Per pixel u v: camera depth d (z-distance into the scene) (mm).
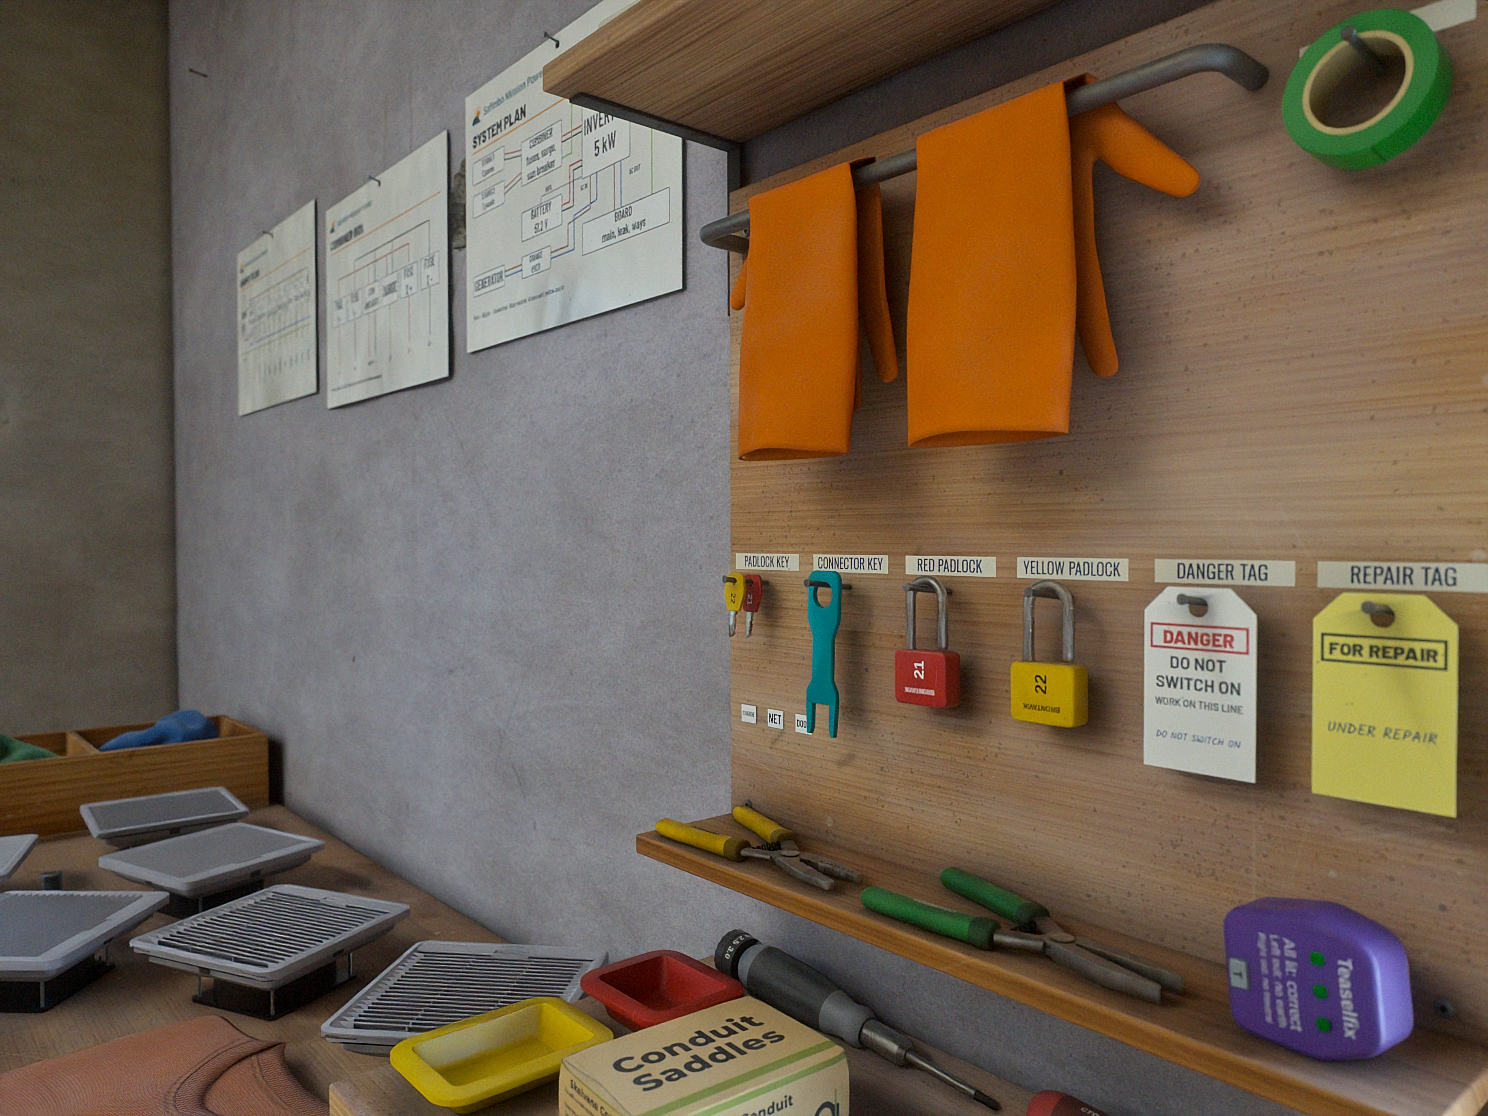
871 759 702
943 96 676
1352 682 455
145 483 2211
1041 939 527
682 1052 554
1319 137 454
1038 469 601
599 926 1000
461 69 1193
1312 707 491
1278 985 436
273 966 912
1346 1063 424
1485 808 439
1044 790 601
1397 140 437
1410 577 459
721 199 847
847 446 632
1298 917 429
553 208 1035
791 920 797
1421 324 454
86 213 2133
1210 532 526
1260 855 510
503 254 1114
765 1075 529
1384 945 415
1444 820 451
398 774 1361
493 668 1155
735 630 807
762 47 658
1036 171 527
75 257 2123
